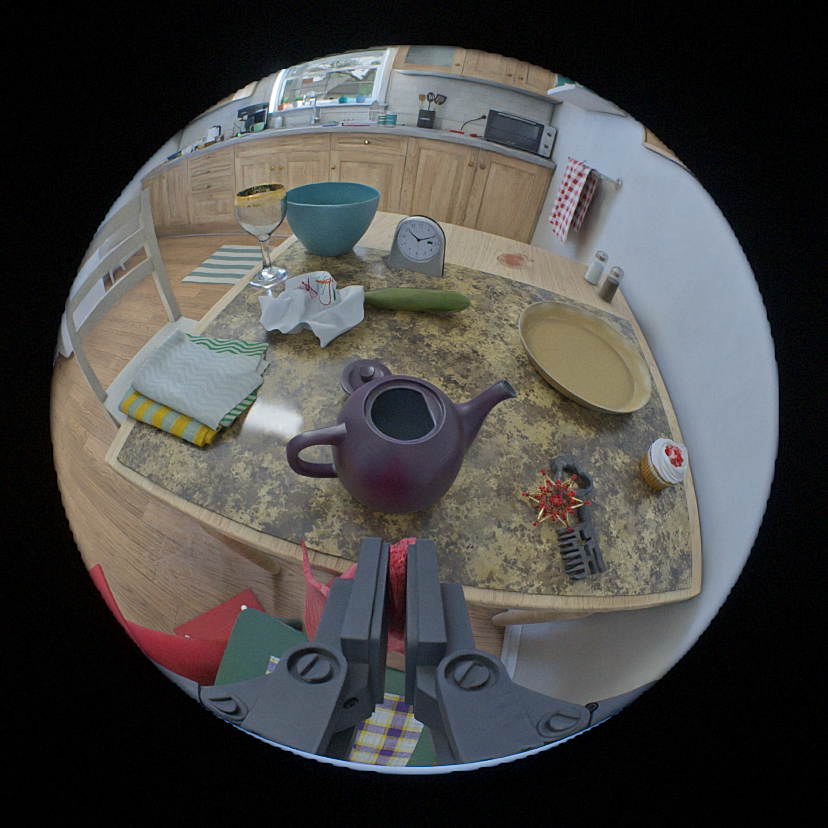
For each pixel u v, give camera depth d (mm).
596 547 286
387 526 290
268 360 394
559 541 297
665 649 259
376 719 353
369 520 291
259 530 269
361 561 73
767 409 212
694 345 422
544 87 1100
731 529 248
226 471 296
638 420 419
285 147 1578
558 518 303
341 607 66
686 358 445
